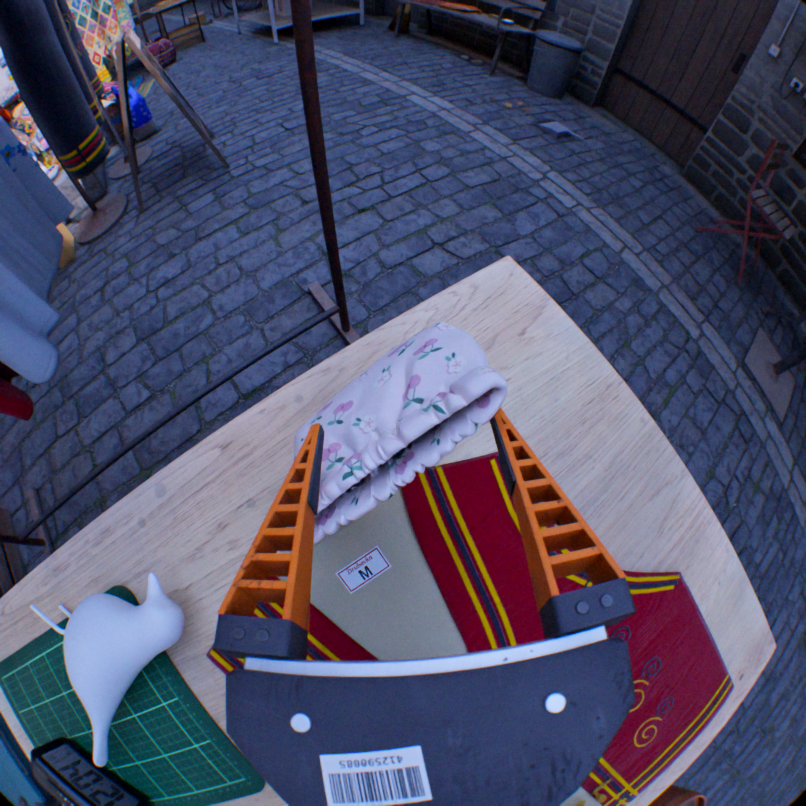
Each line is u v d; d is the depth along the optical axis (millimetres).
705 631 240
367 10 2848
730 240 1601
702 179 1688
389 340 340
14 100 1458
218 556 264
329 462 177
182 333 1162
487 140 1661
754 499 1021
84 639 168
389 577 266
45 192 334
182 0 2020
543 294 370
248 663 86
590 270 1351
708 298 1369
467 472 297
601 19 1369
